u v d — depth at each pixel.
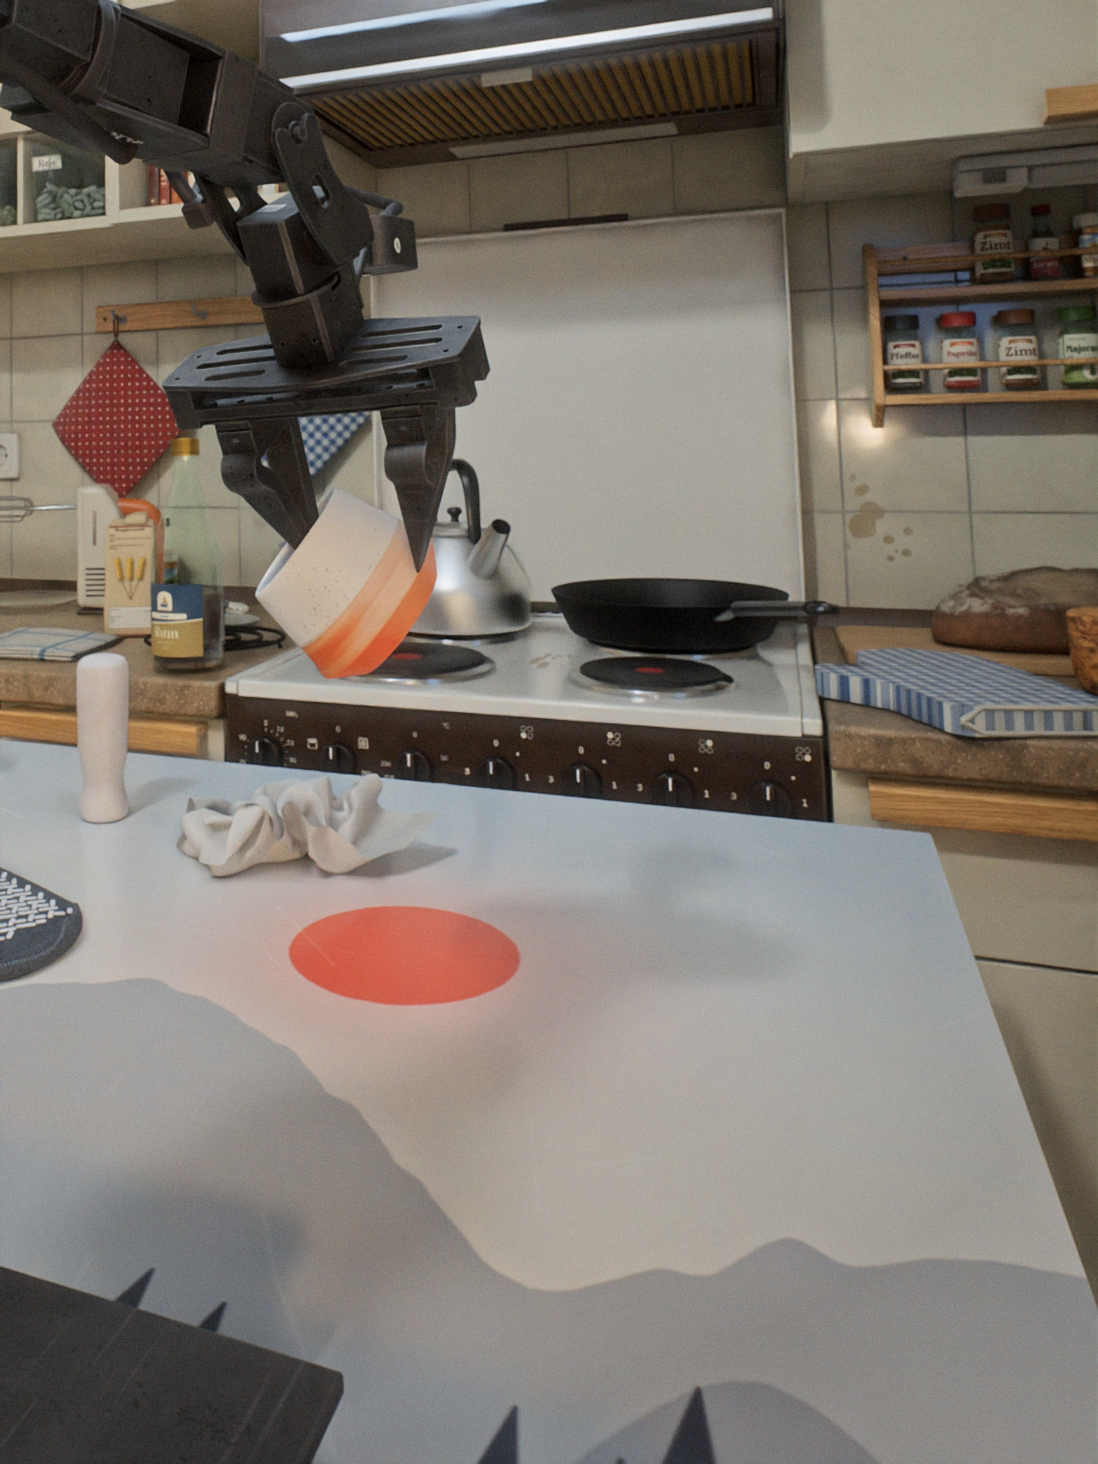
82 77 0.424
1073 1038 0.988
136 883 0.820
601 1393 0.376
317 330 0.527
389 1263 0.437
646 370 1.684
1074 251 1.467
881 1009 0.622
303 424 1.876
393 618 0.564
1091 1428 0.360
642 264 1.698
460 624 1.500
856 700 1.131
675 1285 0.424
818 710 1.106
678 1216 0.461
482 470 1.764
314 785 0.864
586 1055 0.582
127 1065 0.580
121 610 1.598
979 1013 0.616
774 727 1.083
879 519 1.590
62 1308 0.353
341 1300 0.419
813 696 1.162
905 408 1.586
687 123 1.651
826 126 1.343
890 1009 0.622
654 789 1.111
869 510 1.596
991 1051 0.579
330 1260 0.440
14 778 1.083
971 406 1.557
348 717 1.245
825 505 1.617
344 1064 0.577
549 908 0.763
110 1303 0.355
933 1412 0.367
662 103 1.562
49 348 2.122
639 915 0.750
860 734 1.046
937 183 1.531
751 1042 0.591
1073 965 0.991
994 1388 0.376
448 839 0.898
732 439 1.632
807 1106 0.534
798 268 1.649
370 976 0.671
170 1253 0.445
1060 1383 0.377
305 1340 0.401
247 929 0.739
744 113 1.605
